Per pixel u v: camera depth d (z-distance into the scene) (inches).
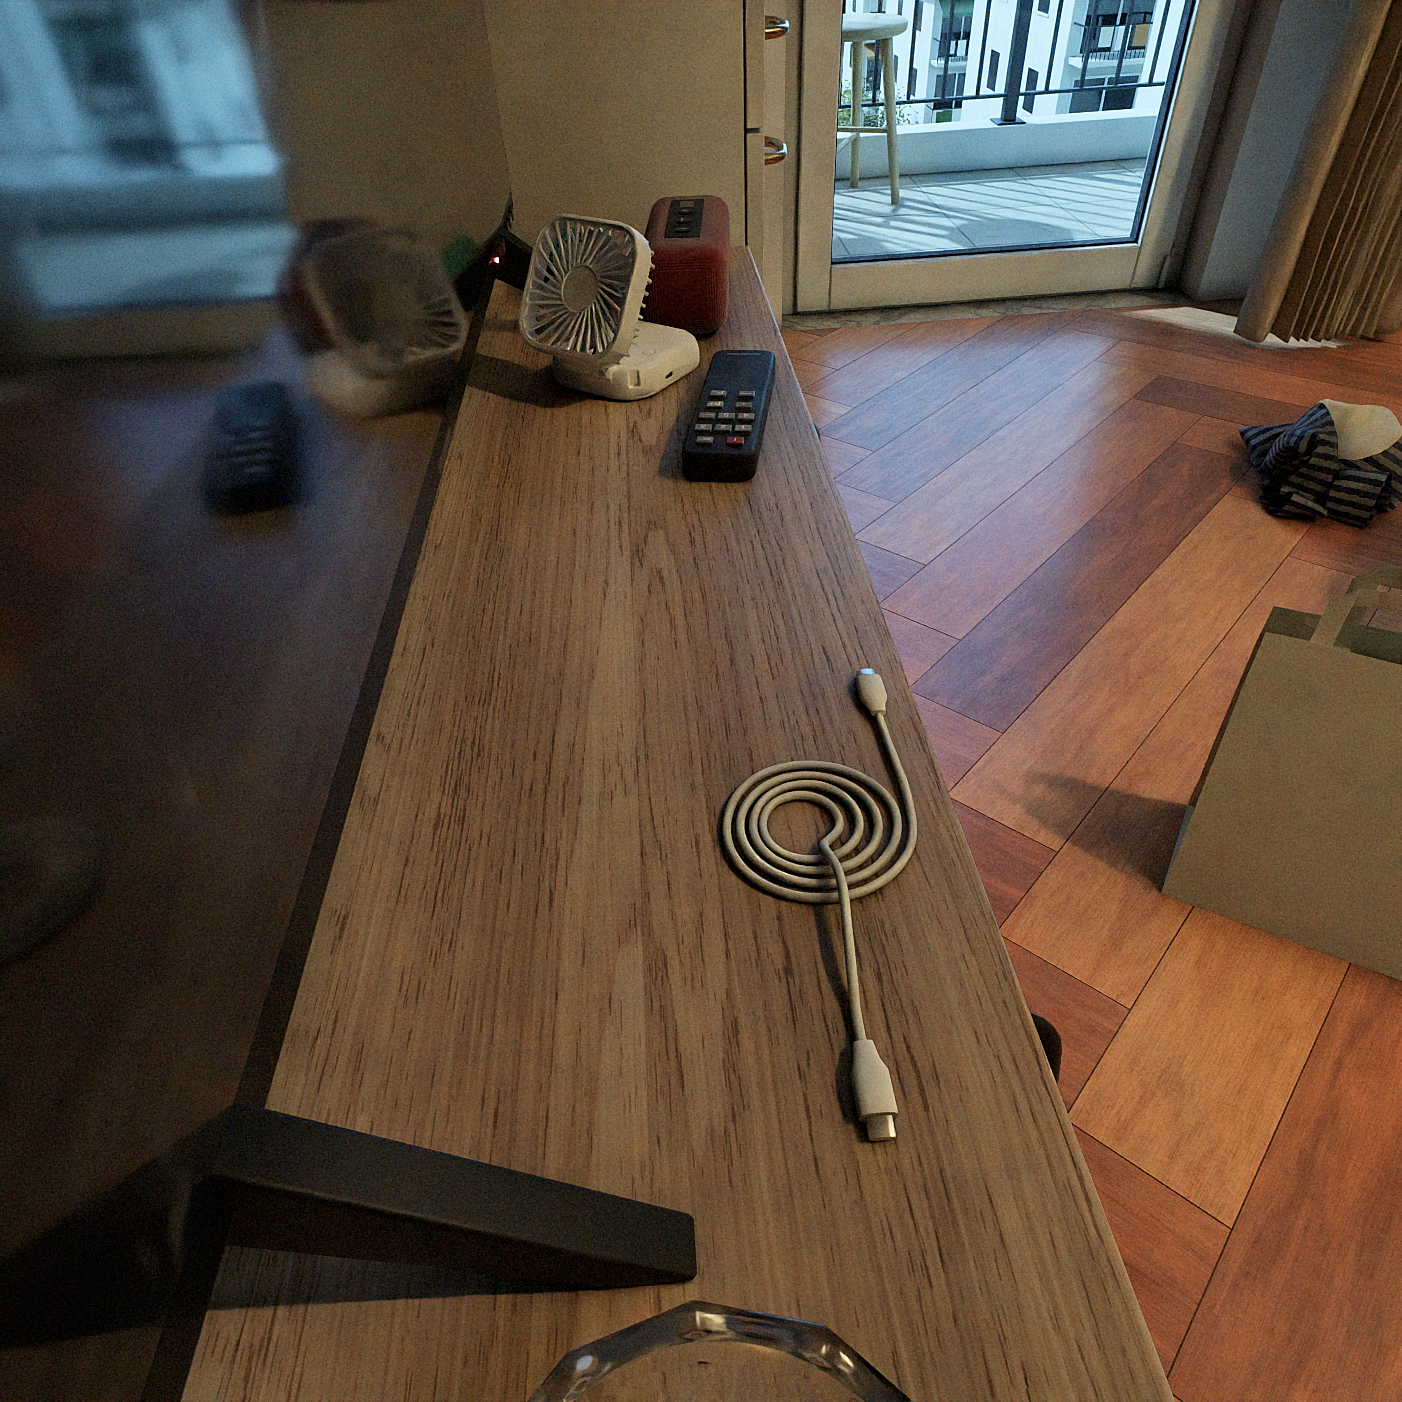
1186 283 89.64
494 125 30.84
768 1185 11.23
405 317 17.37
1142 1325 10.05
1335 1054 33.85
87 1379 6.57
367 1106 12.16
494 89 31.51
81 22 7.76
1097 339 82.82
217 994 8.67
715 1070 12.31
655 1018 12.90
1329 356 77.88
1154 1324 27.99
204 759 8.75
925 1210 10.95
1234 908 37.86
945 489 64.72
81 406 7.30
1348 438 60.85
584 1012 13.02
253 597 10.05
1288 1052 33.96
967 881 14.39
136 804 7.61
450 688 18.35
